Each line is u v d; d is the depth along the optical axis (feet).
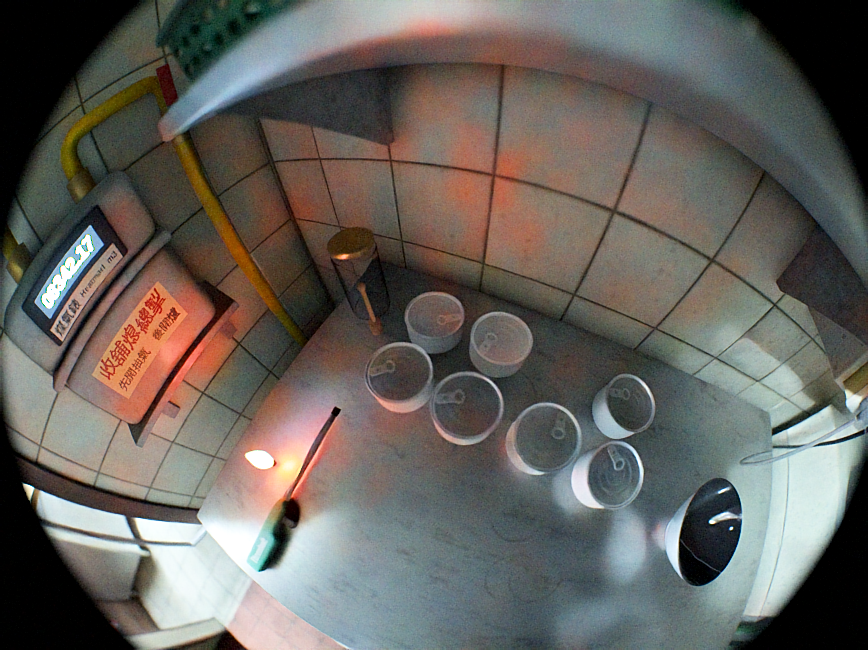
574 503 0.836
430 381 1.031
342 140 1.050
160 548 1.794
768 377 0.747
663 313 0.991
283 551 0.707
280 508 0.771
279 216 1.627
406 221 1.336
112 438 0.664
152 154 0.594
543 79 0.555
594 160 0.699
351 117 0.700
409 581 0.682
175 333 0.812
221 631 1.110
